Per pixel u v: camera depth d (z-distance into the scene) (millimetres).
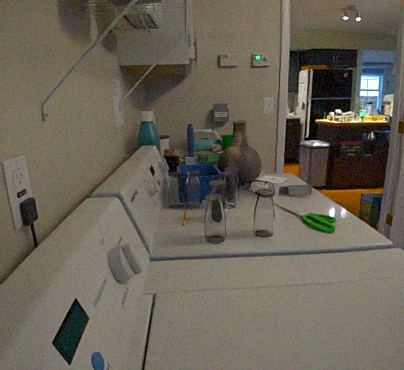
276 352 370
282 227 750
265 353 369
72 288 315
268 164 2230
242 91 2084
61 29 677
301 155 4272
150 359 365
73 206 728
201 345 387
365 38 5243
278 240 681
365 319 415
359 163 4103
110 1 807
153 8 946
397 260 574
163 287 519
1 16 436
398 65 2162
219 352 374
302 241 673
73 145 743
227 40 1994
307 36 5204
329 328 405
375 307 439
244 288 505
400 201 2294
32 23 535
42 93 586
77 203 754
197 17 1948
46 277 301
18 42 489
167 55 1279
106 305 366
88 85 875
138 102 1776
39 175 566
